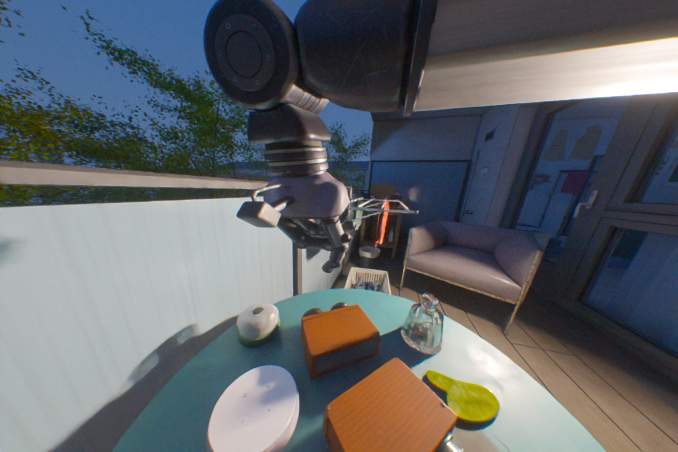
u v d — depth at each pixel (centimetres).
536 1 7.3
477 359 31.1
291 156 14.6
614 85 10.0
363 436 17.3
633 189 104.3
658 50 7.6
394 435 17.4
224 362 29.0
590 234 120.9
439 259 127.7
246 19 9.7
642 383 79.8
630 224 102.3
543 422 22.7
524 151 192.4
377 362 29.9
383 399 20.4
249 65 10.9
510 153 197.6
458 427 21.9
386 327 37.7
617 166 111.4
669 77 9.2
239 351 31.0
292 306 43.3
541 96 11.3
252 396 21.7
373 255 176.8
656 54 7.8
